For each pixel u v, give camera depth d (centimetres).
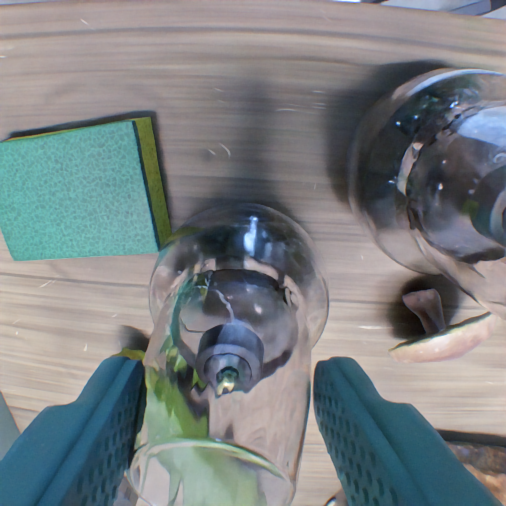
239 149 15.0
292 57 13.2
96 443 5.5
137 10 12.8
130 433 7.4
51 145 13.1
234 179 15.6
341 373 8.1
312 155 14.9
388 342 19.0
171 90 14.1
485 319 13.3
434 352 13.6
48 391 23.1
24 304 19.8
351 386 7.5
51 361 21.7
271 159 15.1
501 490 18.5
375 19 12.3
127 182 13.6
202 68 13.7
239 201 16.1
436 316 15.7
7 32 13.3
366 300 17.9
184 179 15.8
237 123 14.6
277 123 14.4
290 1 12.3
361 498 5.6
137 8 12.7
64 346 21.0
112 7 12.8
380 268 17.0
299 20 12.6
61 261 18.2
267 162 15.2
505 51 12.3
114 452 6.4
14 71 14.0
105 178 13.6
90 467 5.2
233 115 14.4
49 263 18.3
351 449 6.2
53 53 13.6
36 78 14.1
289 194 15.7
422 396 20.7
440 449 5.2
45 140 13.0
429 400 20.8
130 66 13.8
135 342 20.3
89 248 15.0
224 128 14.7
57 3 12.8
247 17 12.7
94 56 13.6
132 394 7.7
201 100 14.2
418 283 17.2
